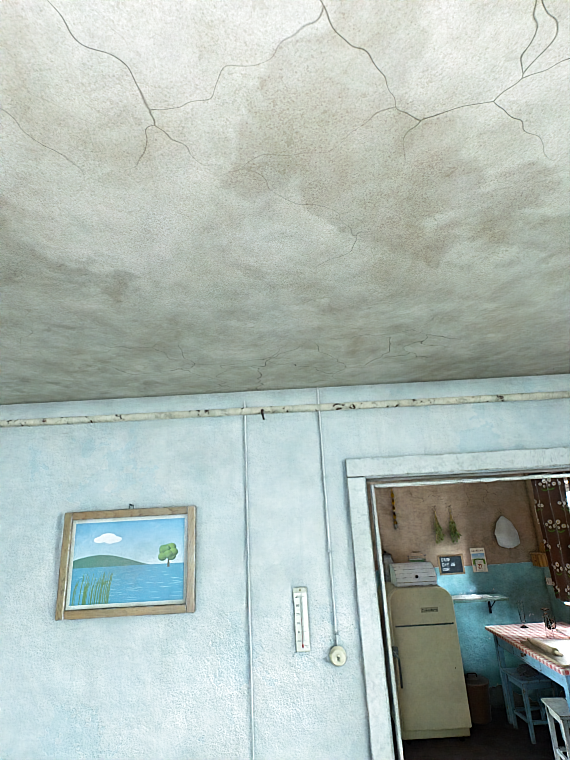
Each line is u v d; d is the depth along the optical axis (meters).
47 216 0.684
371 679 1.388
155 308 0.996
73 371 1.367
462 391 1.682
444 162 0.621
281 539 1.531
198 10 0.419
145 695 1.396
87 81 0.480
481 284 0.971
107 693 1.399
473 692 3.929
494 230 0.782
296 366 1.437
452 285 0.968
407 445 1.624
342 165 0.616
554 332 1.271
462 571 4.494
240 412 1.592
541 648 3.294
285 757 1.343
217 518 1.553
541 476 1.611
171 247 0.778
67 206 0.665
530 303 1.077
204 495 1.577
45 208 0.666
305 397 1.681
